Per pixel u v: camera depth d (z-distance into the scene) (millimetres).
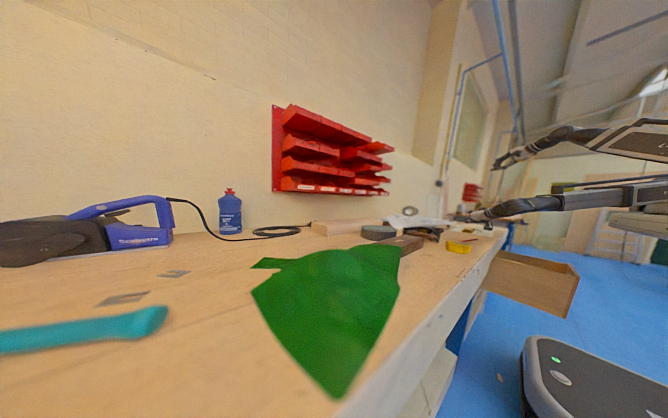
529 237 3360
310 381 133
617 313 1242
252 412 112
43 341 139
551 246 2860
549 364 623
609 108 4048
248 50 814
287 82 955
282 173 736
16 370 131
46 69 369
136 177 479
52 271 280
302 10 938
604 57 2573
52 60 371
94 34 398
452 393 672
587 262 2391
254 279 285
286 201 787
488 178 3422
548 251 2883
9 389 118
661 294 1561
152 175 499
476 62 2067
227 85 573
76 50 387
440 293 269
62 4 505
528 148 647
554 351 680
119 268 301
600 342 964
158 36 631
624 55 2572
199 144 554
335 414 115
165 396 119
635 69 2258
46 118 379
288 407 116
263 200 718
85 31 390
